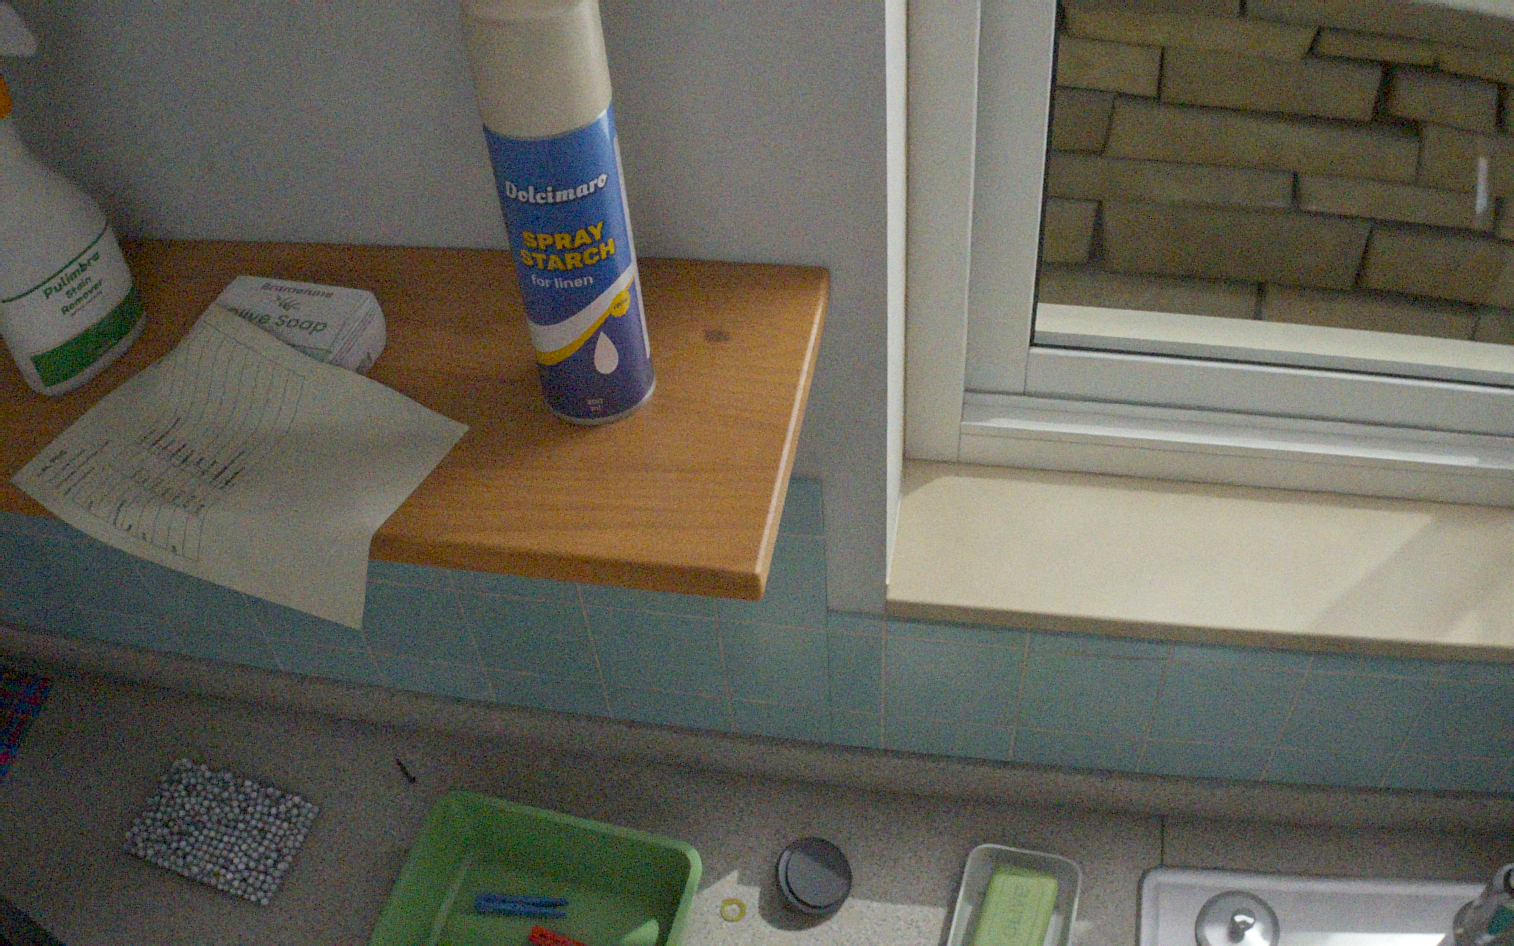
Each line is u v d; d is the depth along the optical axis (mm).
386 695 1112
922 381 938
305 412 655
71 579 1101
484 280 736
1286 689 911
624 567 588
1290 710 928
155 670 1166
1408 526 913
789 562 902
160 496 630
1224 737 964
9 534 1071
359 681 1120
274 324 667
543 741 1114
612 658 1022
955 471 981
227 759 1129
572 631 1005
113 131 742
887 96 651
